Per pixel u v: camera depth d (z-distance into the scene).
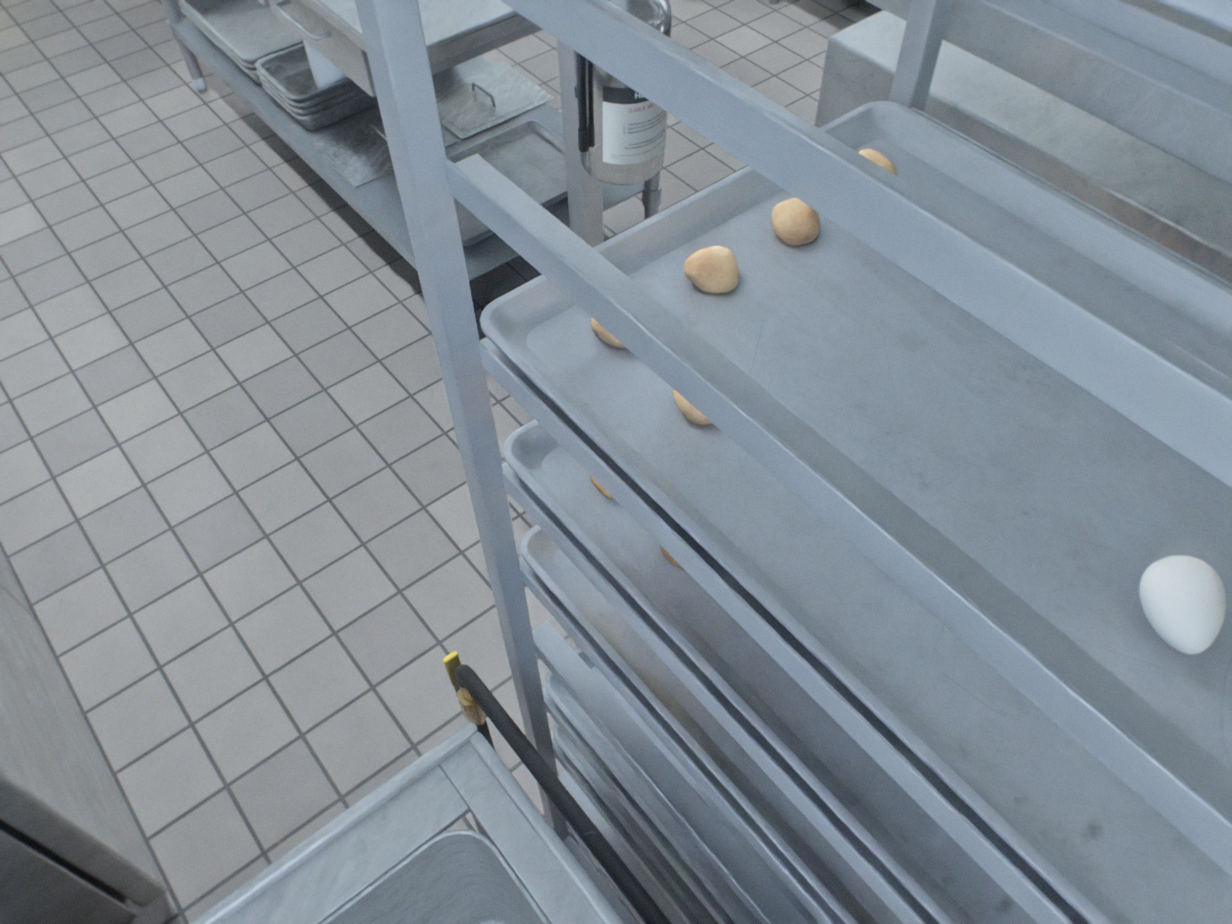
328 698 1.964
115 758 1.892
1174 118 0.740
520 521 2.226
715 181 3.002
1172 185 0.831
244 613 2.087
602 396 0.693
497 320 0.722
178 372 2.528
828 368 0.708
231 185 3.017
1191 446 0.270
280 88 2.669
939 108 0.925
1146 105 0.752
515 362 0.687
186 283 2.740
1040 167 0.871
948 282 0.311
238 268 2.777
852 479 0.458
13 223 2.914
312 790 1.849
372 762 1.882
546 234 0.571
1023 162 0.883
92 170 3.073
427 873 0.960
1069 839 0.501
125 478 2.315
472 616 2.076
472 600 2.100
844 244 0.793
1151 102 0.747
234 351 2.572
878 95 0.976
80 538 2.211
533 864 0.907
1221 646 0.567
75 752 1.583
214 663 2.015
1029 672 0.383
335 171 2.639
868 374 0.704
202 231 2.881
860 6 3.655
